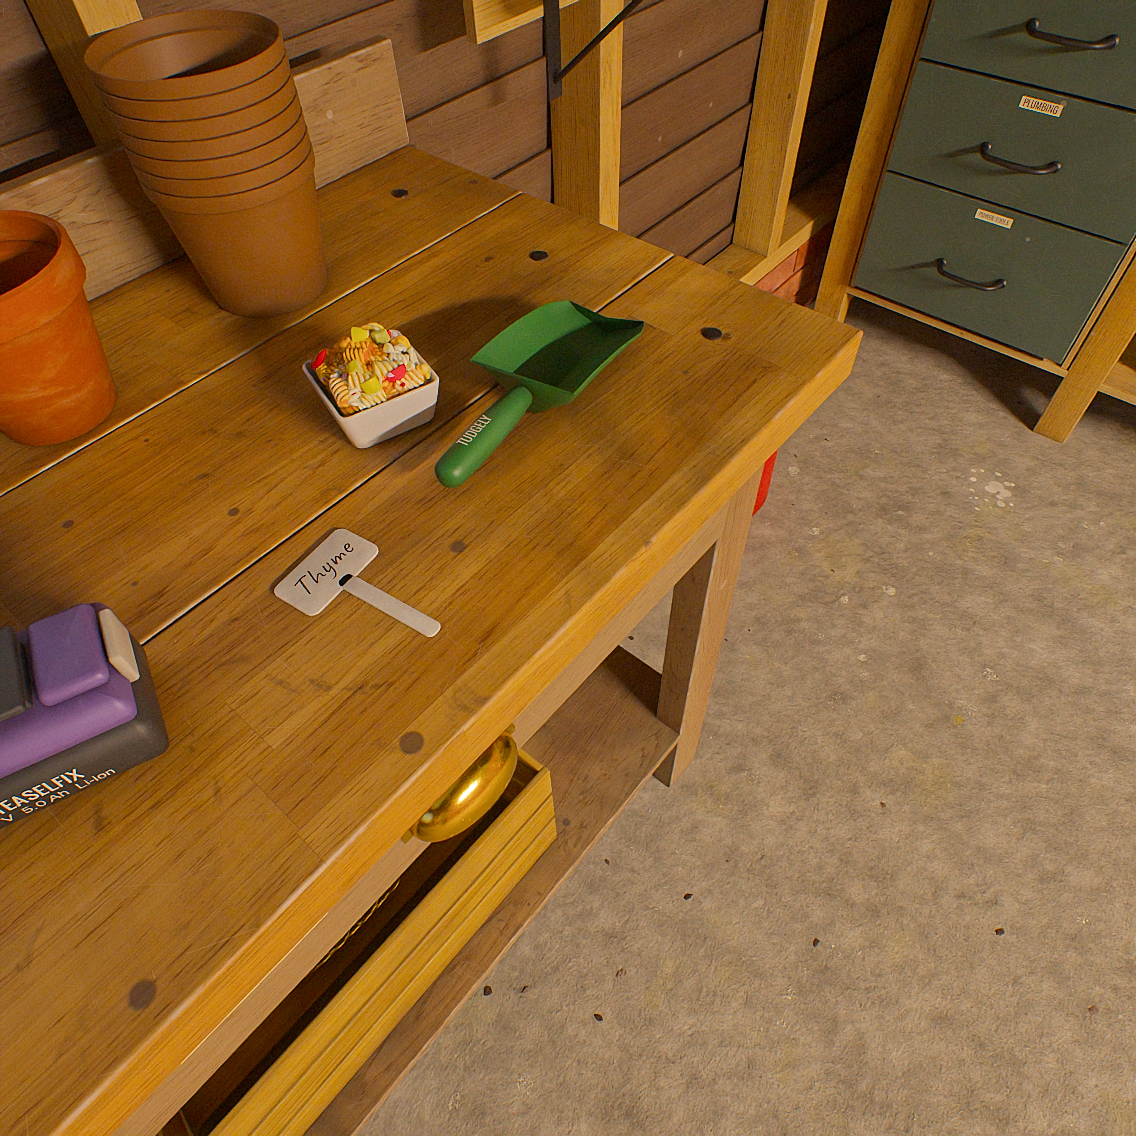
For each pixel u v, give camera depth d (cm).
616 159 116.4
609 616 50.3
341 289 67.6
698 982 110.8
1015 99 139.5
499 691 43.1
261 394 59.2
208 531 50.8
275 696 43.2
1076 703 136.0
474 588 47.5
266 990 45.5
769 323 63.1
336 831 38.5
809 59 145.2
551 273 68.4
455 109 101.4
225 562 49.2
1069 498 165.3
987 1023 106.9
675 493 51.9
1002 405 183.7
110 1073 32.5
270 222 58.6
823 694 138.3
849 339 61.6
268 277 62.0
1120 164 135.4
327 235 73.2
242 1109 68.1
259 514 51.6
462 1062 105.6
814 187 193.8
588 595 46.9
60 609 47.3
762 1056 105.1
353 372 51.8
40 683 35.9
